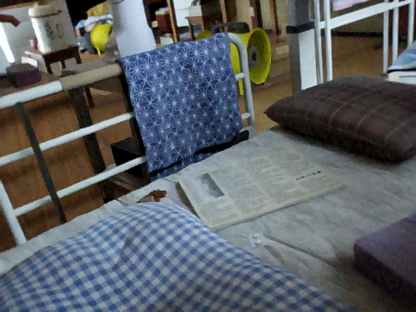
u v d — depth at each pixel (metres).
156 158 0.986
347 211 0.686
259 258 0.493
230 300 0.417
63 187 1.000
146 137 0.955
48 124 0.942
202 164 0.950
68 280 0.491
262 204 0.730
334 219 0.677
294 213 0.708
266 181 0.802
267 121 2.201
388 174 0.772
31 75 0.975
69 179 1.004
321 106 0.926
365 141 0.815
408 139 0.764
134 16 1.319
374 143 0.799
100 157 1.585
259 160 0.891
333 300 0.400
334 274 0.564
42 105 0.924
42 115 0.929
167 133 0.994
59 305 0.452
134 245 0.537
